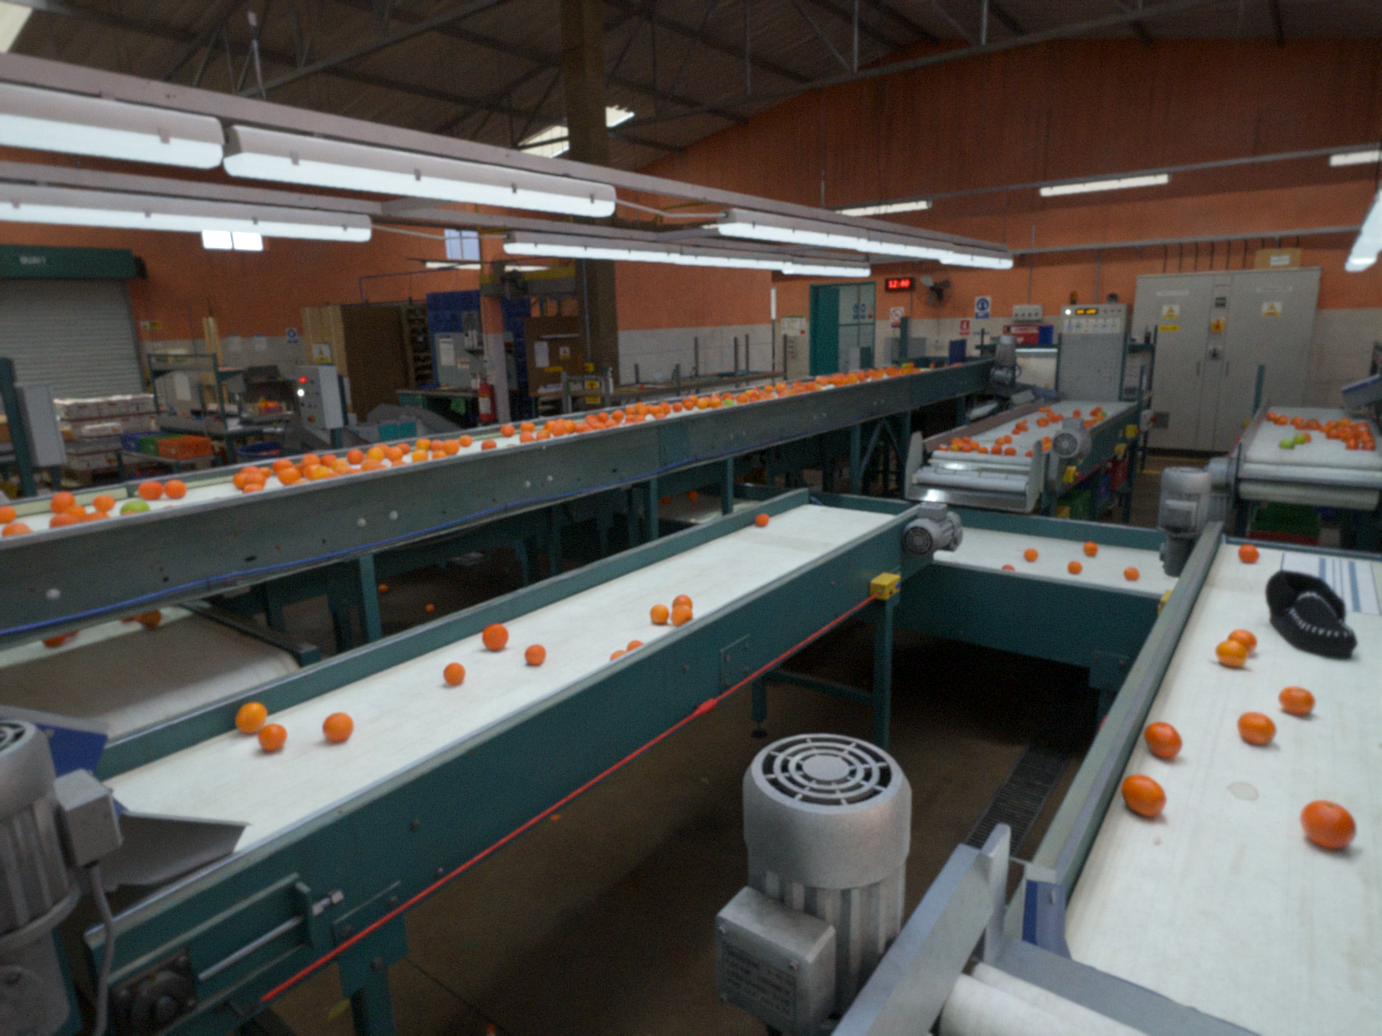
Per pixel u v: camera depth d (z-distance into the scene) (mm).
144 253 13195
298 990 2182
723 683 2093
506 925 2394
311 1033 2047
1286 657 1765
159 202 2671
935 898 700
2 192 2353
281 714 1731
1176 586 2050
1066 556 3607
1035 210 13986
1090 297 9910
